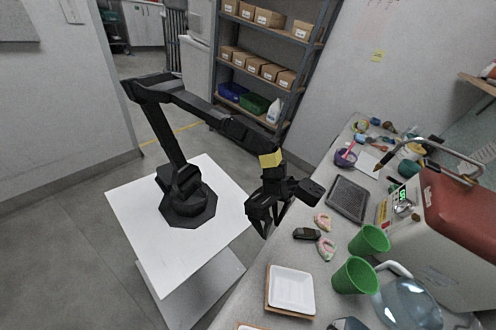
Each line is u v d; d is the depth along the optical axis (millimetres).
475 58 1081
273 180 363
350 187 780
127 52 3592
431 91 1255
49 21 897
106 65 1176
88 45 1057
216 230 620
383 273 553
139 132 2059
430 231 432
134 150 1691
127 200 626
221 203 702
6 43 833
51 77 1007
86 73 1118
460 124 1179
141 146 1908
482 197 487
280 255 522
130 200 629
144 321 983
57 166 1264
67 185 1383
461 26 1055
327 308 453
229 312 404
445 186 485
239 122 343
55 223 1223
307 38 1281
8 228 1145
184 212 602
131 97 390
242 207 710
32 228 1173
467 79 955
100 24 1047
